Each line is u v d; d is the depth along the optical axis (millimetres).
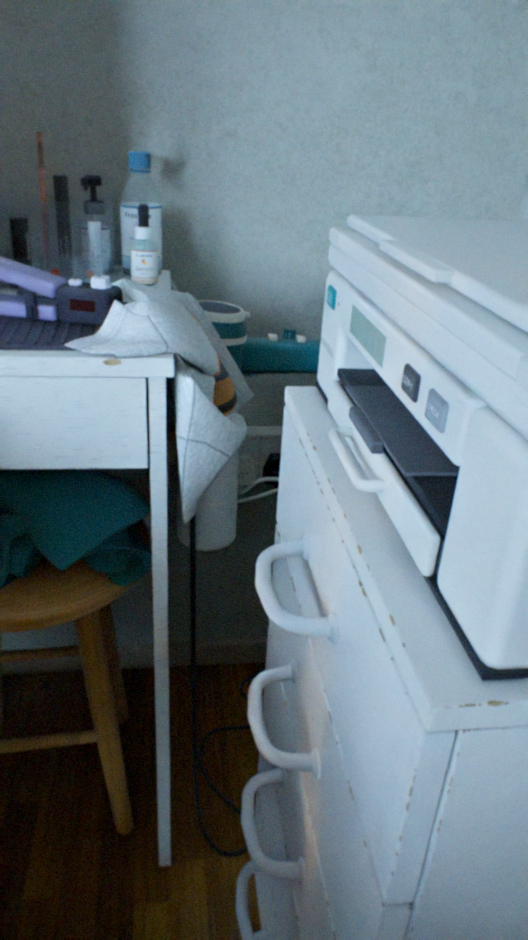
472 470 304
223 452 707
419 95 930
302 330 1059
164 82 887
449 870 343
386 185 978
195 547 780
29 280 677
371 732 374
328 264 1018
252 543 1226
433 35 900
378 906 365
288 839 639
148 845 993
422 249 409
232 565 1242
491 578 287
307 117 925
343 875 438
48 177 920
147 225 827
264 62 890
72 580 815
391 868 342
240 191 957
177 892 935
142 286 726
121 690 1143
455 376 337
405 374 380
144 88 887
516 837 337
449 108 942
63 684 1262
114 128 903
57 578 817
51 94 877
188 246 982
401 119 941
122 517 817
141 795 1065
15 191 923
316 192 970
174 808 1048
